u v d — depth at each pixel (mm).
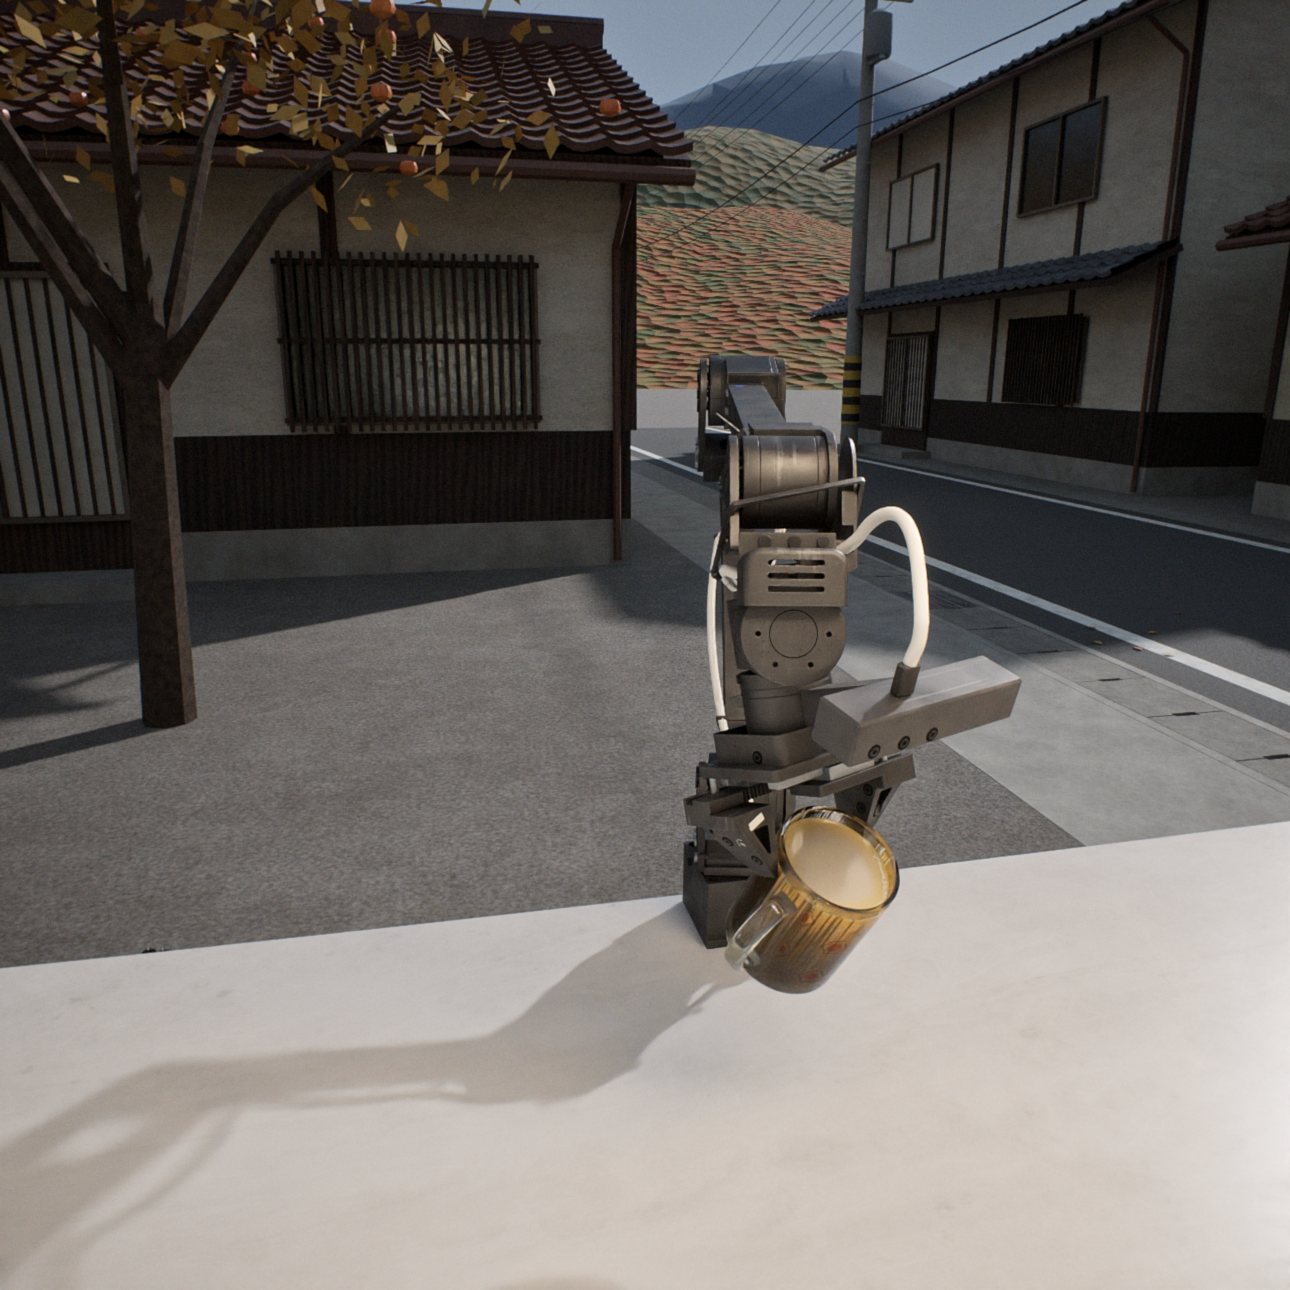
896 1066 743
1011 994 829
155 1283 558
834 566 513
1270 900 975
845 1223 603
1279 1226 596
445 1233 595
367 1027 786
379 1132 676
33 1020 788
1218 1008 808
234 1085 719
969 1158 654
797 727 581
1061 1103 703
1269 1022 789
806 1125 684
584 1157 655
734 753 593
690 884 941
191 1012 802
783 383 933
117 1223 598
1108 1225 600
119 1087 715
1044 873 1031
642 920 943
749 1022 794
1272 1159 649
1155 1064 742
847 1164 649
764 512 582
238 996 823
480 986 840
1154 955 884
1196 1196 620
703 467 1023
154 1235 590
